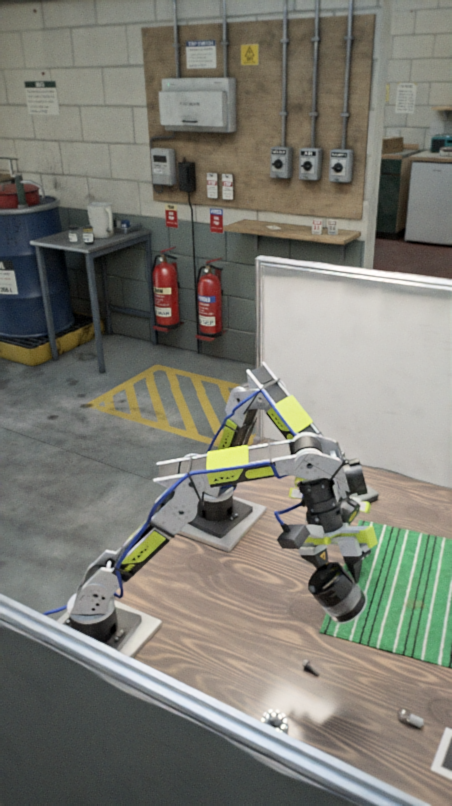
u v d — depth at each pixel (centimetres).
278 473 117.7
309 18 342.9
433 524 172.6
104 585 130.1
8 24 449.2
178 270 454.1
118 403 404.4
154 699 59.1
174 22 380.7
